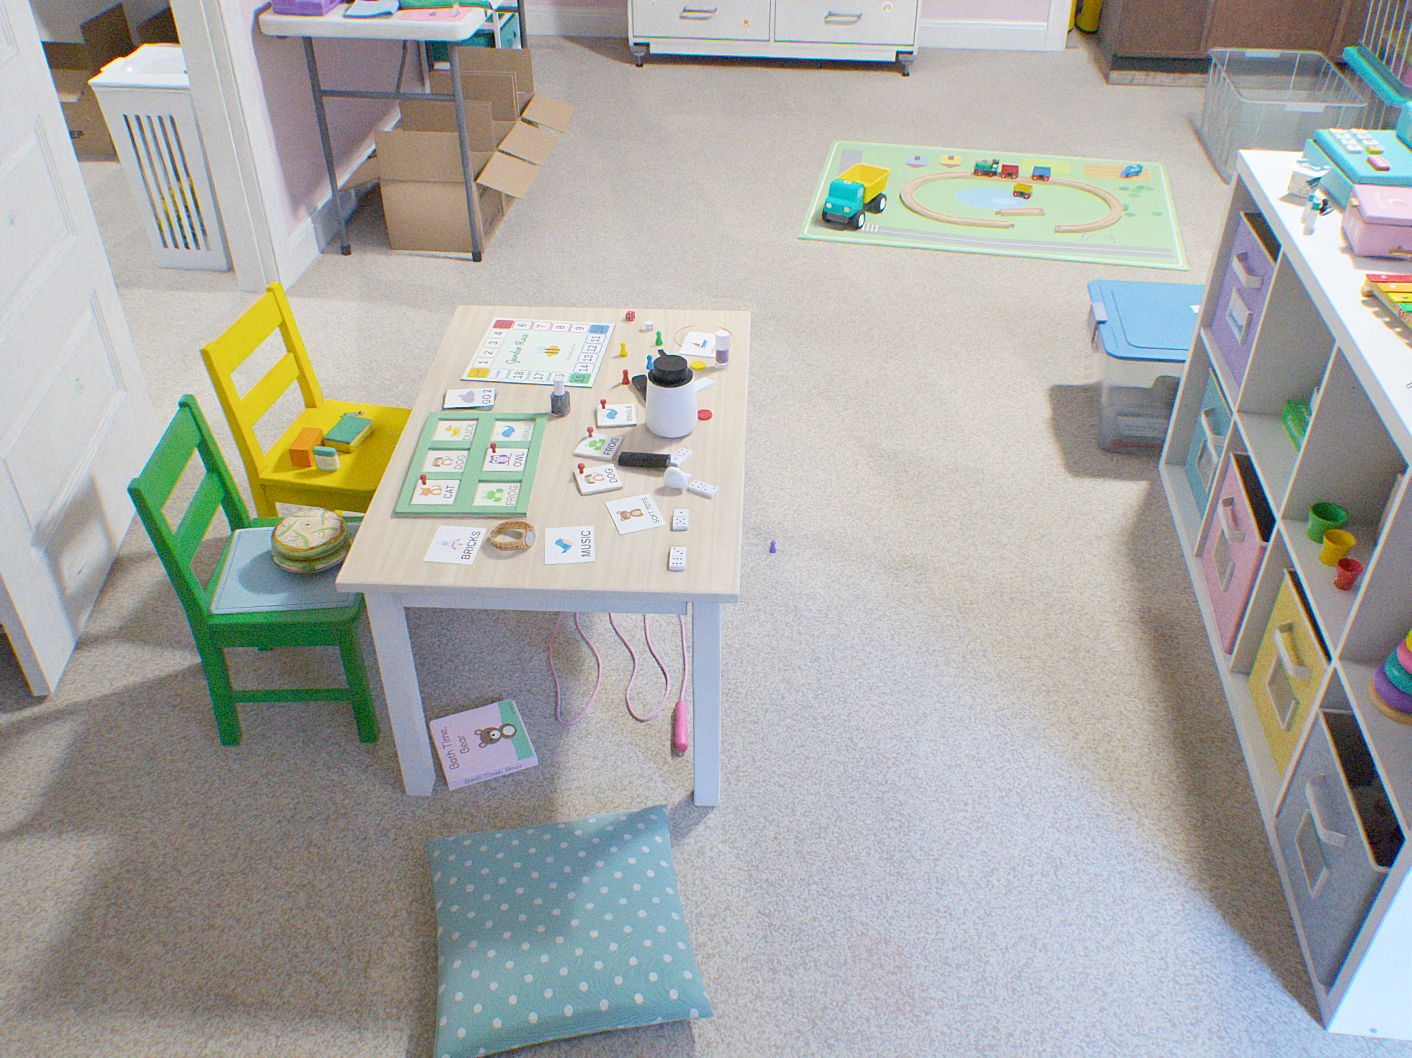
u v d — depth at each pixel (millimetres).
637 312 2578
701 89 5250
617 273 3864
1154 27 5117
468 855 1997
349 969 1933
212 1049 1828
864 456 3057
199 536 2157
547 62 5547
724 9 5301
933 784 2227
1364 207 2132
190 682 2436
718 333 2359
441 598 1952
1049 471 3004
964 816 2169
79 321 2636
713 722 2065
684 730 2301
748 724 2344
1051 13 5565
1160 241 4026
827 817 2168
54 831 2147
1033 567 2714
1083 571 2702
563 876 1948
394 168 3834
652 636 2539
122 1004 1886
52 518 2448
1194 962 1940
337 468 2470
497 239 4064
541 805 2190
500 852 1991
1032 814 2172
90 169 4554
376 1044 1834
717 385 2344
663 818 2088
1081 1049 1826
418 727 2111
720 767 2260
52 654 2398
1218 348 2672
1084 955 1950
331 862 2094
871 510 2880
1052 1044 1832
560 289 3778
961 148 4702
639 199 4323
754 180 4457
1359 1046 1828
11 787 2226
